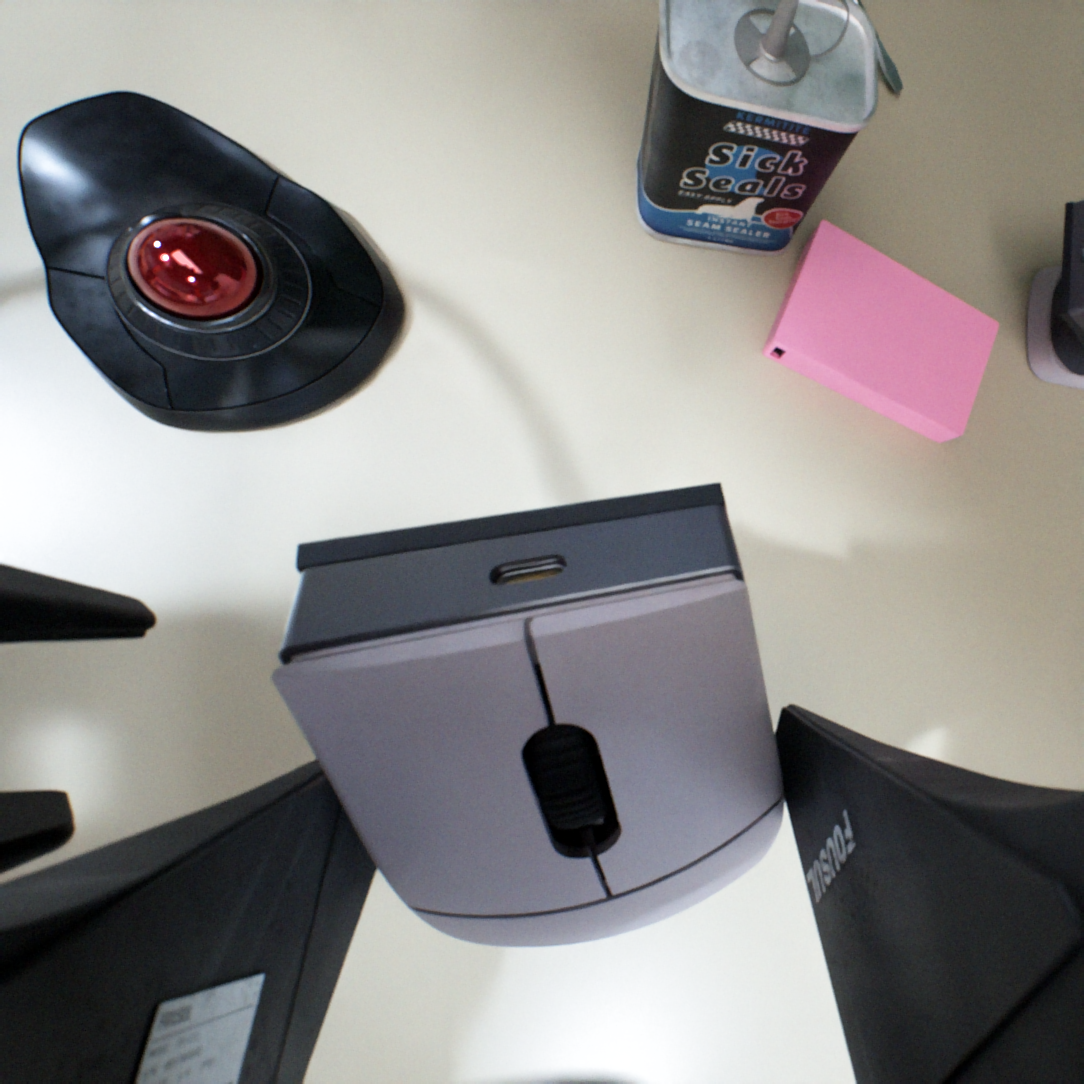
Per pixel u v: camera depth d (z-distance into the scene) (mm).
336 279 253
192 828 70
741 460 324
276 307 234
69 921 51
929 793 83
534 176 295
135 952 56
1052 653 386
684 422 314
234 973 71
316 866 88
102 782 233
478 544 92
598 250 304
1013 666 375
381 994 259
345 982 255
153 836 68
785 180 269
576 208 301
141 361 231
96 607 74
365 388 268
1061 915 59
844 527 342
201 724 243
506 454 285
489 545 92
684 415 315
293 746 253
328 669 77
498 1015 274
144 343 231
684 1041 300
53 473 232
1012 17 399
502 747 87
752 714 104
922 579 357
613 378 303
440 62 284
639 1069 292
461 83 286
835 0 237
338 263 255
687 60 218
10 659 226
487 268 286
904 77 369
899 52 369
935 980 80
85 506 235
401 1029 261
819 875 116
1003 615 375
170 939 61
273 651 252
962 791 82
